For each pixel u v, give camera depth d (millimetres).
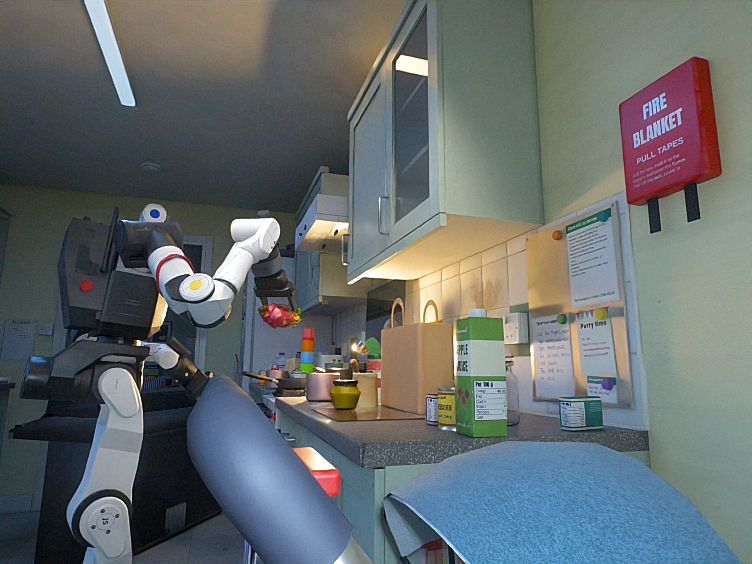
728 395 815
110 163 3296
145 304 1356
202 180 3587
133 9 1865
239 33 1995
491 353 878
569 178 1228
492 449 437
